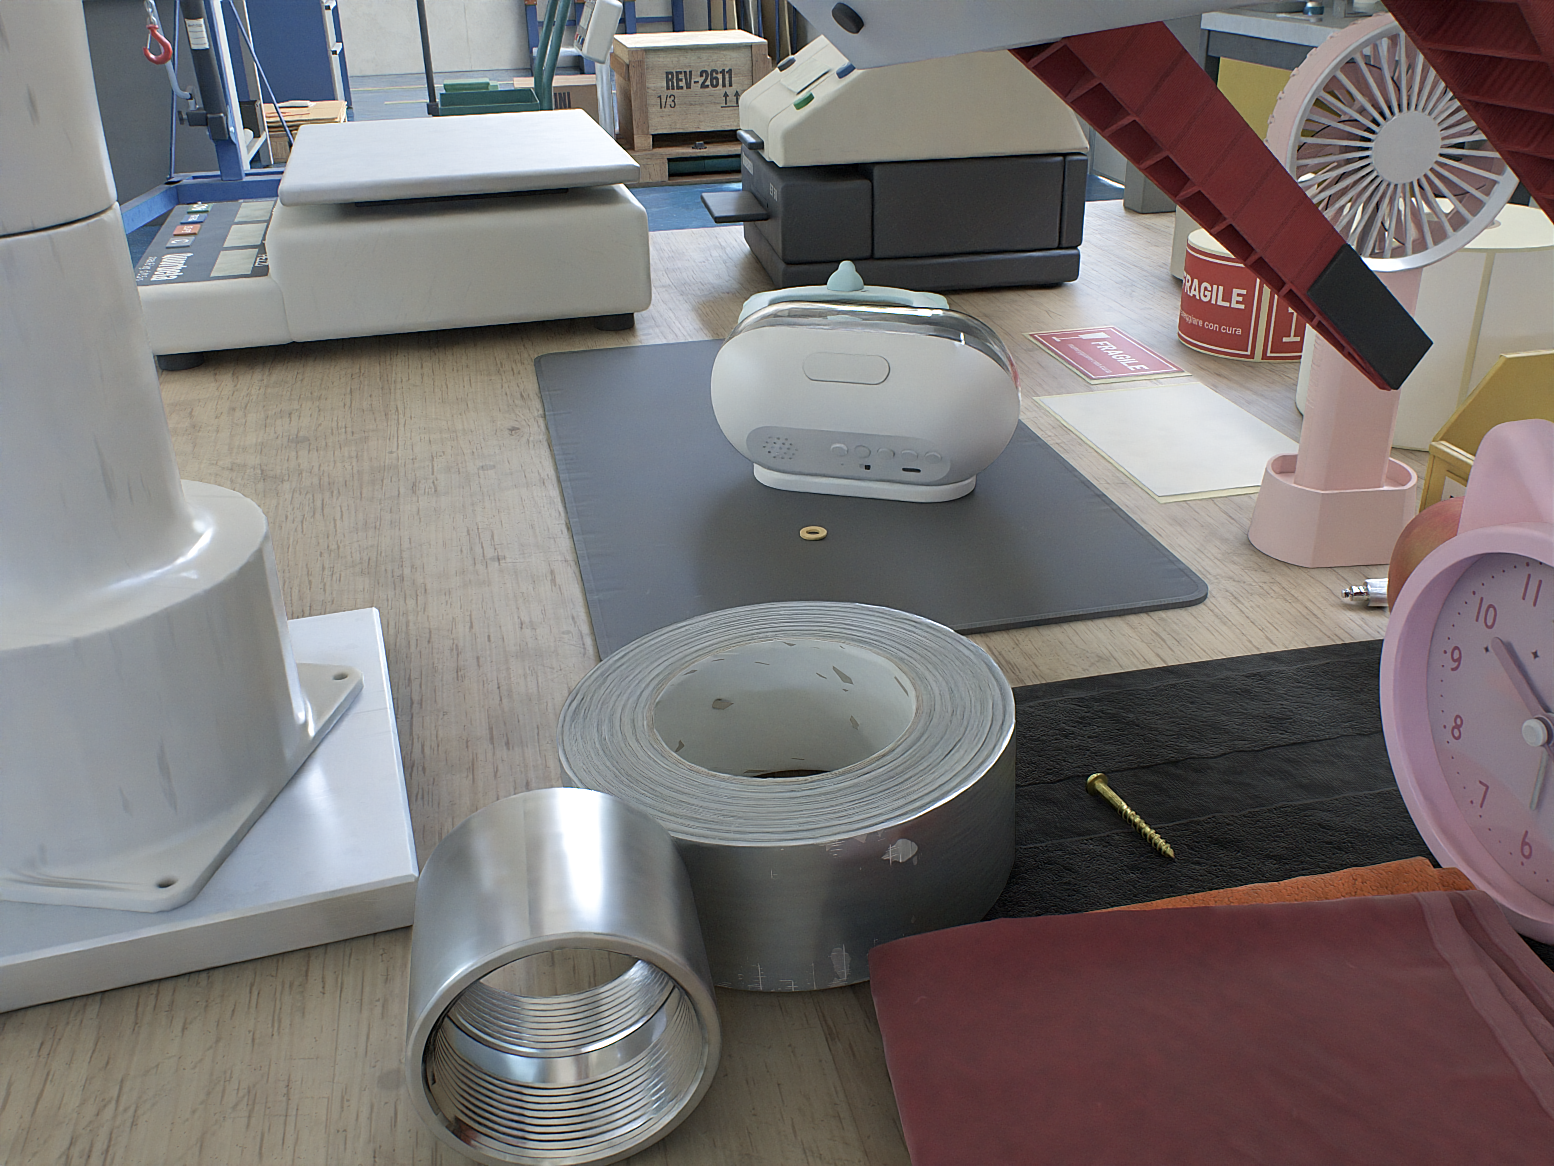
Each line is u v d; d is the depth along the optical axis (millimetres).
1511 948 340
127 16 5458
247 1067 356
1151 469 703
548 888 308
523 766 477
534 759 481
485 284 909
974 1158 288
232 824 411
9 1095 349
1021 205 995
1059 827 432
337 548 642
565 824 330
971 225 995
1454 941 338
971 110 960
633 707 415
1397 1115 291
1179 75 259
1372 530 596
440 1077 312
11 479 366
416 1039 298
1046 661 534
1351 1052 307
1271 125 553
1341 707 492
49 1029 369
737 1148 329
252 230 1008
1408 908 344
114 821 392
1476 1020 315
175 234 998
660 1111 324
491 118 1109
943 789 368
